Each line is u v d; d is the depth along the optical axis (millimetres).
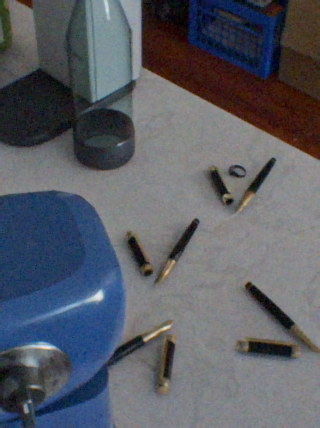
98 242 514
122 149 1056
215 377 845
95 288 492
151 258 963
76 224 519
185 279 940
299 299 921
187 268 952
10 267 492
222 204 1030
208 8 2984
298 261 962
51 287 482
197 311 907
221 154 1099
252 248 976
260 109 2653
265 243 982
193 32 2878
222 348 871
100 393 573
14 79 1217
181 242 965
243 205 1016
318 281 940
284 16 2660
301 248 977
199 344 875
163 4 2979
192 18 2842
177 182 1058
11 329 474
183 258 963
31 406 482
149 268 933
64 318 485
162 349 858
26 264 494
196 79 2768
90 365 531
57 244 506
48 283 484
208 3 2899
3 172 1068
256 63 2801
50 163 1082
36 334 483
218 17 2757
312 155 2491
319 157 2485
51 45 1143
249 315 904
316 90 2676
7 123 1113
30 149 1102
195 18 2832
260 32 2906
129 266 953
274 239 987
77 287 487
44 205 531
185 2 2923
